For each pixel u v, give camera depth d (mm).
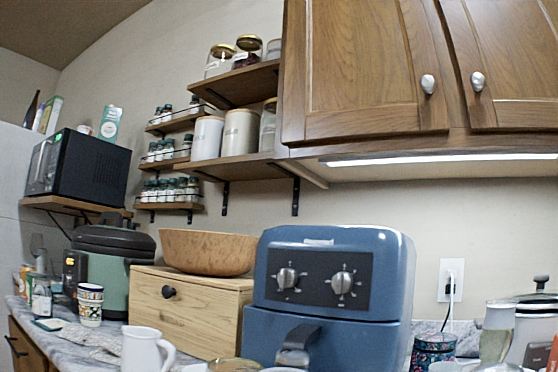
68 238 1540
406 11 550
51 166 1069
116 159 1297
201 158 983
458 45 483
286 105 667
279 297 504
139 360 423
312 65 658
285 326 489
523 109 405
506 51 430
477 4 465
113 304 849
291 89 667
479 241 685
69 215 1652
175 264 742
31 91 2368
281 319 495
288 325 487
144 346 432
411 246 548
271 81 970
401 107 536
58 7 1673
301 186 985
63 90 2413
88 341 613
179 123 1257
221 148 1015
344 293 452
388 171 758
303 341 412
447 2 499
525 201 625
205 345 652
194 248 716
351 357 425
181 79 1399
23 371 655
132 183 1446
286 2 753
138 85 1604
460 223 722
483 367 211
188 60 1404
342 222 898
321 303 467
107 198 1256
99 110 1820
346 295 449
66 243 1624
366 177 836
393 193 834
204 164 933
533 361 302
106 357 546
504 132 441
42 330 588
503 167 596
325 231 495
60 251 1583
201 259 719
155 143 1344
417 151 543
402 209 814
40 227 1472
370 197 867
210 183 1179
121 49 1863
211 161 920
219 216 1130
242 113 939
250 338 517
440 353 492
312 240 499
